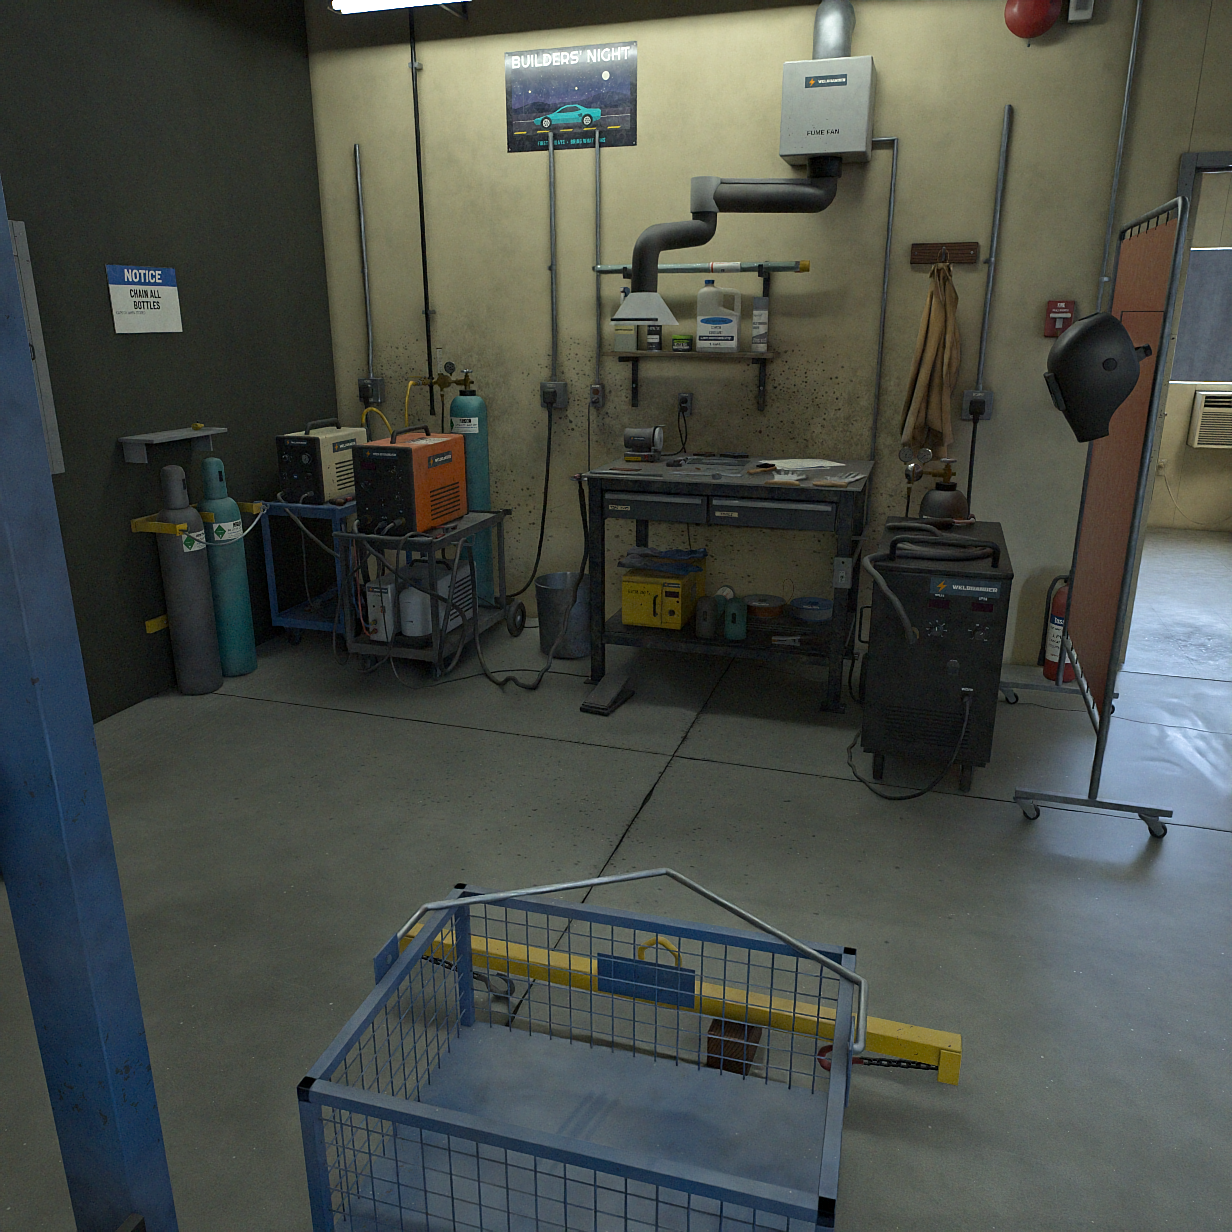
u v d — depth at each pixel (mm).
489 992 2052
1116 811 3117
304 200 4717
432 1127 1423
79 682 992
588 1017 2206
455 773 3381
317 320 4899
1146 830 3002
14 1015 2214
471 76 4447
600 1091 1908
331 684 4199
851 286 4197
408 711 3911
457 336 4817
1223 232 6629
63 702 975
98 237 3599
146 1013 2220
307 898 2657
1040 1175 1799
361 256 4857
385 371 4991
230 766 3436
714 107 4168
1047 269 3952
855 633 4515
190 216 4023
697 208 3936
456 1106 1873
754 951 2434
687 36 4124
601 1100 1886
